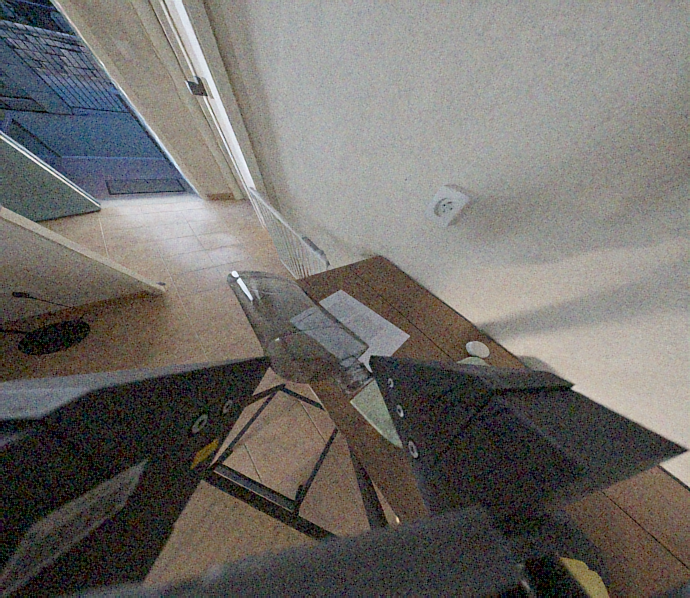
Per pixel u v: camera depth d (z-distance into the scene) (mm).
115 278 960
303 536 192
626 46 147
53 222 1427
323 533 206
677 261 186
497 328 402
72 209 1489
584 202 209
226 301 1240
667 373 239
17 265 722
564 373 345
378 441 263
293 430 861
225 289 1300
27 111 2741
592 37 155
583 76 168
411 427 61
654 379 252
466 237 337
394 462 251
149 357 952
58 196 1403
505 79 202
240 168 1233
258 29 424
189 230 1636
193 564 165
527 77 190
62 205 1444
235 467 753
